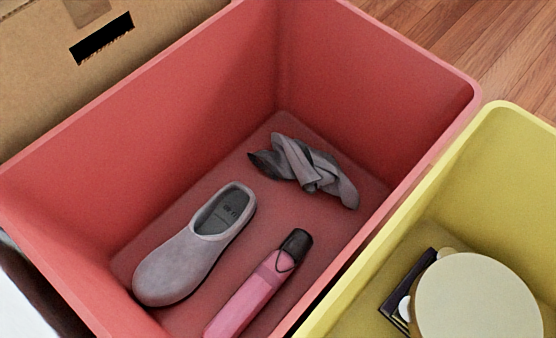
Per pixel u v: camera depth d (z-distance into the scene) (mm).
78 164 573
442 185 720
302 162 798
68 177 573
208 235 722
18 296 423
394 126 730
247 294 702
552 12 1122
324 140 904
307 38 738
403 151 756
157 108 628
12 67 468
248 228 809
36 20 455
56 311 500
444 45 1054
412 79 637
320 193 848
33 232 509
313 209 831
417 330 648
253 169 869
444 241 809
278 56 803
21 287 459
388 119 729
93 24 514
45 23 466
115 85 553
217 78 698
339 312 618
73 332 487
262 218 819
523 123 557
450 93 606
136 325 550
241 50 703
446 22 1092
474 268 688
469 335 639
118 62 583
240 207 815
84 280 519
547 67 1030
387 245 556
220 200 812
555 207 608
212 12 668
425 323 645
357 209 834
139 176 693
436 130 666
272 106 907
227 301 744
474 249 796
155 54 628
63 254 546
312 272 773
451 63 1027
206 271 739
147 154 675
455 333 640
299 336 416
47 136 513
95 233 692
